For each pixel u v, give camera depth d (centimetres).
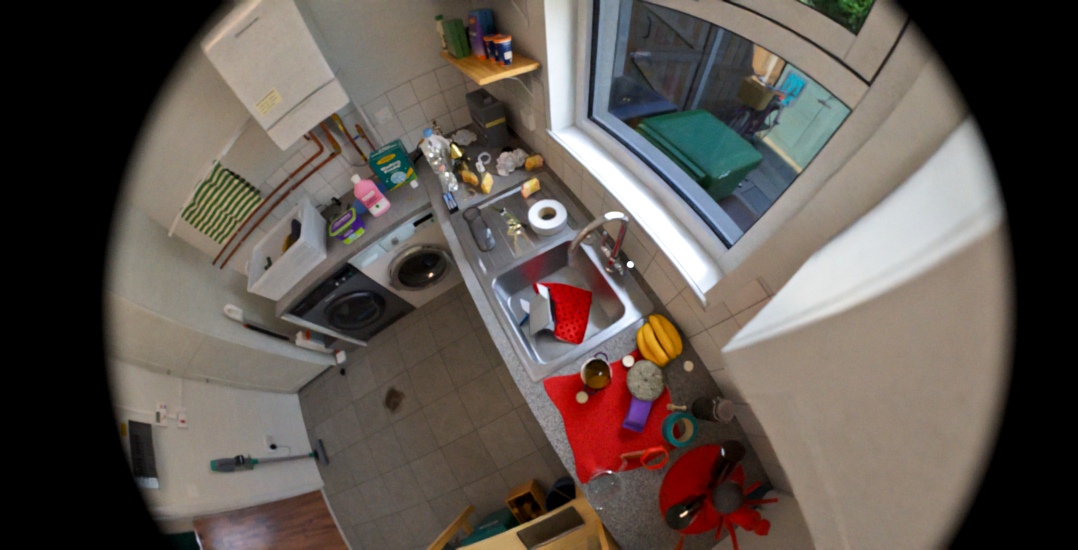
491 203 109.2
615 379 82.2
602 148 88.1
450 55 76.9
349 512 131.2
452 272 177.7
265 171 71.4
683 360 83.4
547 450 154.5
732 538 41.9
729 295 57.1
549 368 83.9
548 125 92.1
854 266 11.6
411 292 167.9
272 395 133.4
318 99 54.7
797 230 31.9
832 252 19.6
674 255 71.2
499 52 60.3
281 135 53.8
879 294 6.9
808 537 34.6
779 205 41.2
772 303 24.6
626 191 79.8
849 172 18.4
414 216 113.7
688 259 70.7
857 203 19.4
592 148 88.1
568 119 90.6
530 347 103.2
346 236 101.7
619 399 80.0
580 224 102.8
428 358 176.8
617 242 78.5
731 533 43.3
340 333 151.7
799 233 31.8
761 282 44.9
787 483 55.3
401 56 75.6
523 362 84.7
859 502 9.2
